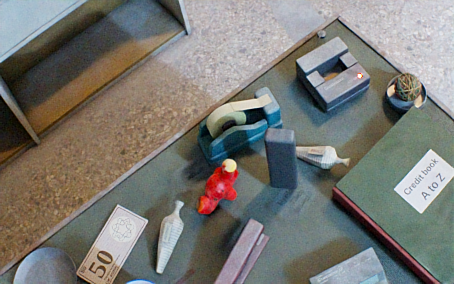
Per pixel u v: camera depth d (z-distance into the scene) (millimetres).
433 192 894
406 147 942
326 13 2283
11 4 1689
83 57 2305
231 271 867
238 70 2201
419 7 2234
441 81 2042
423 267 837
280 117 1004
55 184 2067
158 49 2291
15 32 1766
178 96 2182
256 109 1036
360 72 1024
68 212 2000
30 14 1762
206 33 2321
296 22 2281
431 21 2189
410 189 903
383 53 1082
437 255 841
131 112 2177
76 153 2121
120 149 2101
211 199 952
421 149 936
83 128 2175
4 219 2023
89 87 2220
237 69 2204
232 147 1005
